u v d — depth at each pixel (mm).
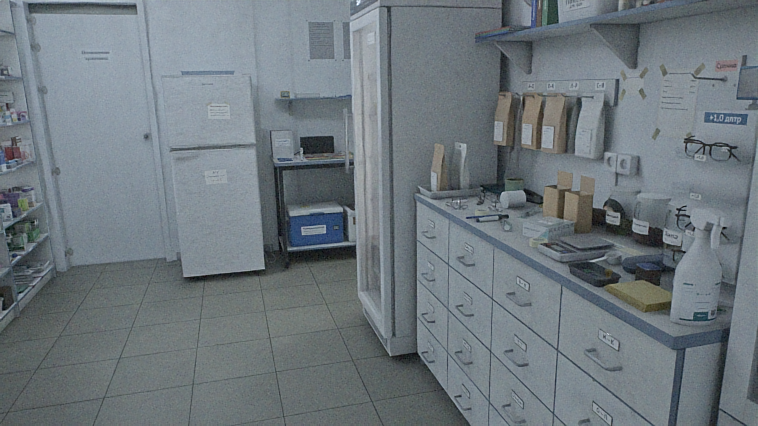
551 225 1775
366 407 2428
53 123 4191
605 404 1335
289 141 4355
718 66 1506
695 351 1108
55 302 3721
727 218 1030
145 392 2586
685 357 1105
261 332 3197
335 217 4440
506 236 1823
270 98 4514
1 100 3848
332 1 4472
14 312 3486
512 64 2611
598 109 1953
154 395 2559
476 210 2122
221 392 2573
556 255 1550
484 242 1917
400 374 2699
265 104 4514
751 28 1421
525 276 1660
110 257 4521
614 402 1301
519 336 1727
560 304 1491
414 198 2578
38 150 4149
